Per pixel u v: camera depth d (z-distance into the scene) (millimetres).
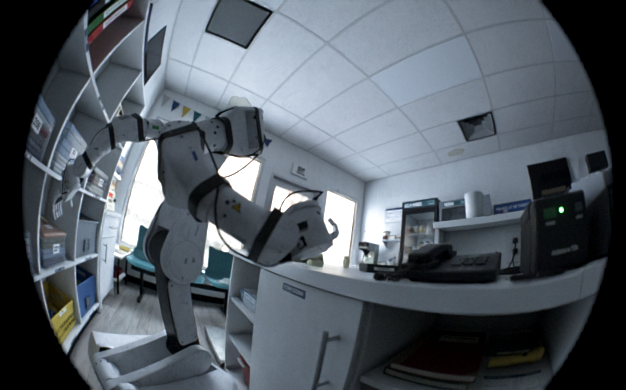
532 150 1695
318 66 1836
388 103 2192
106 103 556
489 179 2388
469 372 165
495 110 1605
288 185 3454
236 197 330
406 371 256
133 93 888
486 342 302
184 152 294
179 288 488
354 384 272
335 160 3893
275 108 2619
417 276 318
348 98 2257
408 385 220
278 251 313
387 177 4199
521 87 1049
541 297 89
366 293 317
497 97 1411
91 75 231
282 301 517
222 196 316
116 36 264
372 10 1073
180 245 468
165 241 443
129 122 419
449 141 2550
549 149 1366
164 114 2104
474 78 1357
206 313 1806
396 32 1237
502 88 1253
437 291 224
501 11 435
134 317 901
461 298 191
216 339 1169
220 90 2265
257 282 1059
